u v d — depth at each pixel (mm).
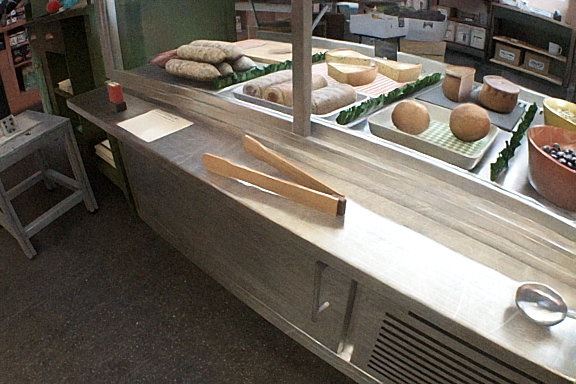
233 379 892
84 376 861
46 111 2035
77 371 872
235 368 921
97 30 976
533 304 312
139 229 1416
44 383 817
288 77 741
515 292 312
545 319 293
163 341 988
